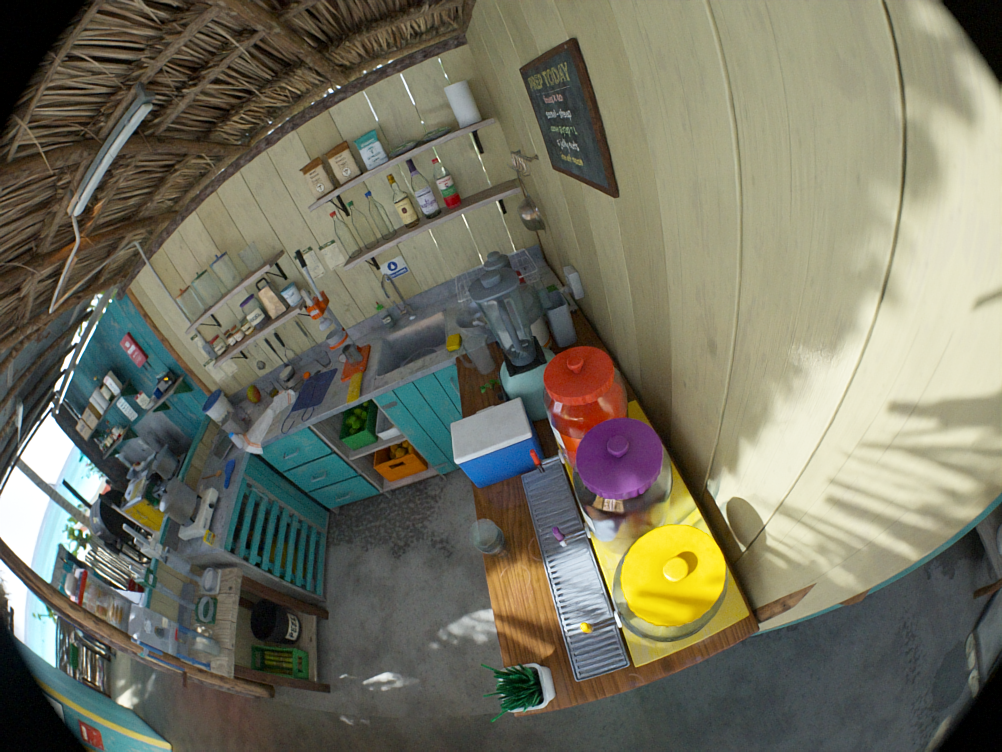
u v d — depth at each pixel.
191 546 1.254
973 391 0.086
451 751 1.008
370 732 1.114
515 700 0.479
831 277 0.230
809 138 0.178
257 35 0.570
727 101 0.245
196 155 1.106
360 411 2.054
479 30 0.897
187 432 2.310
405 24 1.071
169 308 1.587
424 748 1.031
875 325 0.189
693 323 0.573
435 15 1.050
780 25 0.121
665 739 0.833
